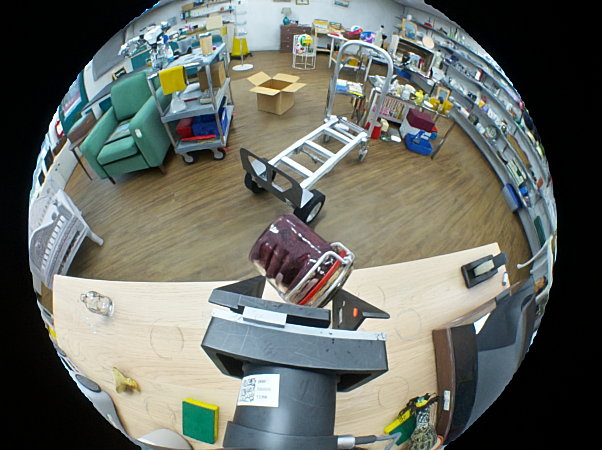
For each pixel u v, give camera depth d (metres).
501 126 1.452
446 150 1.980
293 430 0.059
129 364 0.244
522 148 1.273
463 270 0.362
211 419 0.207
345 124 1.535
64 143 1.246
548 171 0.586
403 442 0.190
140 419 0.183
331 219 1.367
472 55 1.355
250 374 0.088
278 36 3.371
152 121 1.132
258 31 3.182
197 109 1.115
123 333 0.272
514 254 1.309
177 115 1.113
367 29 3.114
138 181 1.473
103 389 0.189
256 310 0.101
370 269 0.369
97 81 1.750
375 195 1.498
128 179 1.486
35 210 0.572
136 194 1.403
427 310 0.330
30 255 0.325
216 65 1.226
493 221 1.493
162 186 1.448
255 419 0.064
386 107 2.327
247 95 2.230
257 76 1.812
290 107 2.083
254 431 0.057
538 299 0.692
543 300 0.578
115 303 0.298
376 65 3.658
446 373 0.233
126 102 1.143
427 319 0.321
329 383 0.085
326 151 1.309
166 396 0.230
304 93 2.309
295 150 1.346
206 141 1.426
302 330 0.099
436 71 1.383
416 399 0.215
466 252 0.396
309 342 0.093
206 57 0.897
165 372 0.253
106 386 0.198
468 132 2.400
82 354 0.214
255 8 2.563
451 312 0.325
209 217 1.327
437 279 0.361
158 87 1.265
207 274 1.139
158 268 1.127
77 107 1.513
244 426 0.063
